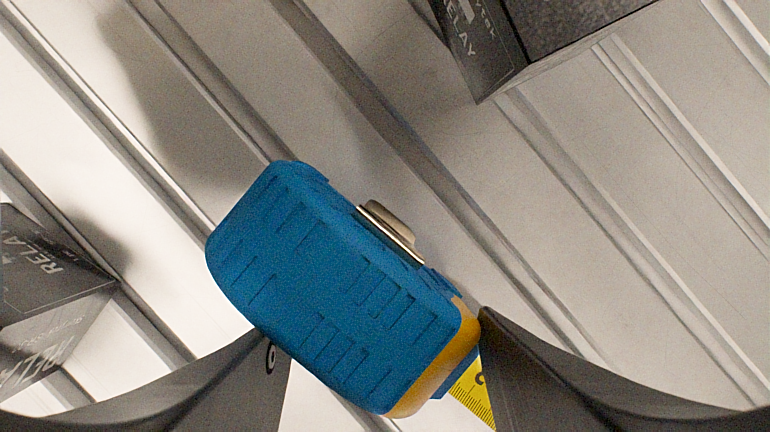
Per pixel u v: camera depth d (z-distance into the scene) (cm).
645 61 18.9
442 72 18.8
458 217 20.4
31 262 16.4
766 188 19.3
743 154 19.2
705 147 19.2
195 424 7.7
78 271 17.8
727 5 19.0
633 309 19.5
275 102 18.8
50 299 15.3
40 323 14.9
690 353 19.6
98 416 6.5
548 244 19.3
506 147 19.0
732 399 19.8
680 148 20.3
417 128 18.9
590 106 19.0
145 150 19.0
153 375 19.4
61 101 18.7
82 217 19.0
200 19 18.6
